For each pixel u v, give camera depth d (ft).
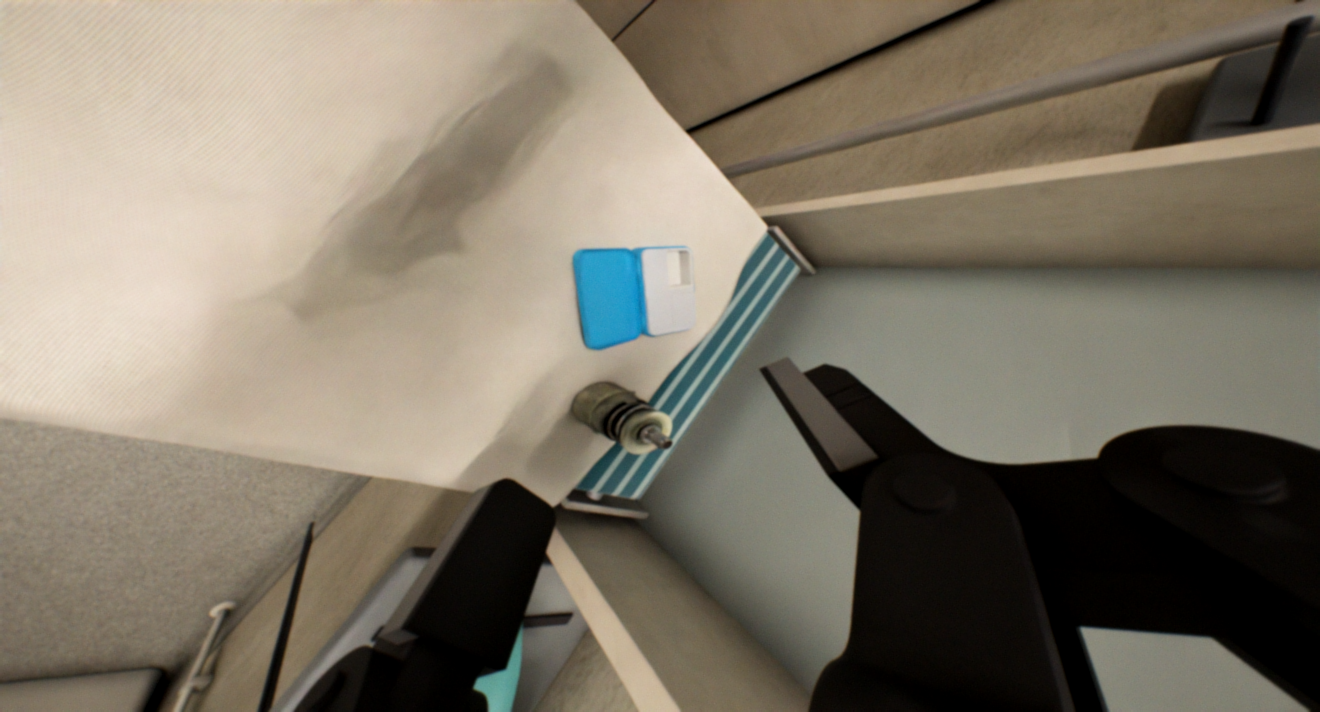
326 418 0.615
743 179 2.368
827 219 1.124
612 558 0.882
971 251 0.995
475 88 0.643
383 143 0.589
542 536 0.296
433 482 0.756
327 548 2.562
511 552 0.265
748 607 0.853
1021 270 0.969
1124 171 0.649
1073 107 1.229
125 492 2.391
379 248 0.614
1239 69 0.928
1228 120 0.870
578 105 0.747
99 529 2.361
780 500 0.961
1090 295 0.844
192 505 2.578
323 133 0.548
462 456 0.750
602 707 0.926
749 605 0.854
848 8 2.192
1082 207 0.744
